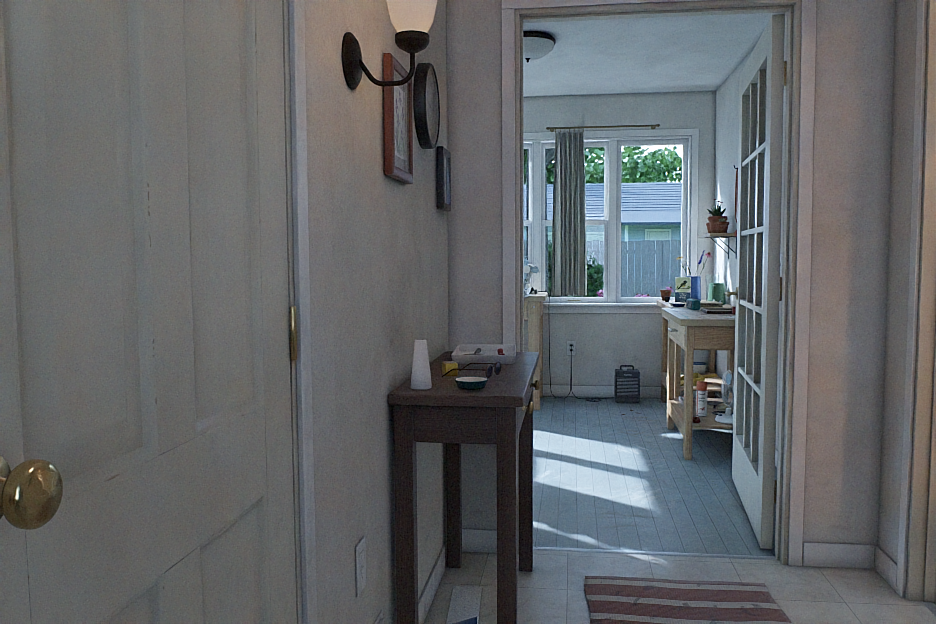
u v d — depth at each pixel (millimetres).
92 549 749
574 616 2423
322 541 1441
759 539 2976
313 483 1354
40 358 683
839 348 2730
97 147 759
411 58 1580
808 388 2755
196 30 963
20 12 656
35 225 676
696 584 2628
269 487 1192
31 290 673
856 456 2749
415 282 2289
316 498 1407
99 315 764
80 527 730
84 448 746
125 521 805
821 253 2714
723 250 5644
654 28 4313
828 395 2747
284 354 1253
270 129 1190
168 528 892
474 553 2950
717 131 5885
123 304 807
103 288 771
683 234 6110
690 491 3709
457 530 2798
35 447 680
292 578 1291
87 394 745
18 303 661
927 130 2387
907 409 2493
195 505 957
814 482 2776
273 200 1204
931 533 2465
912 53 2484
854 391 2734
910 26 2497
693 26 4276
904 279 2548
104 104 770
